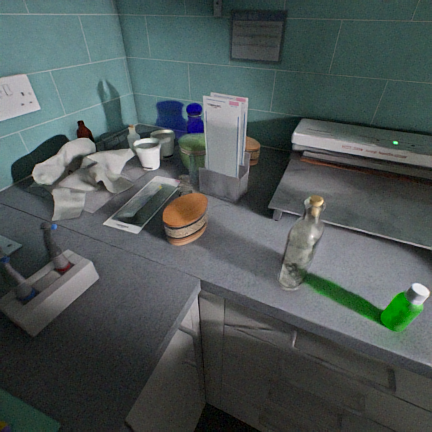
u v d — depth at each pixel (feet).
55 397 1.009
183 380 1.957
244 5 2.246
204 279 1.466
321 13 2.071
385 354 1.195
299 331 1.485
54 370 1.084
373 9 1.938
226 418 3.377
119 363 1.110
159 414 1.634
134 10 2.647
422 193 1.906
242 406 2.744
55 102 2.379
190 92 2.924
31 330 1.167
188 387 2.167
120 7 2.687
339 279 1.480
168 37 2.667
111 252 1.619
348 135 2.121
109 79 2.864
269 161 2.651
